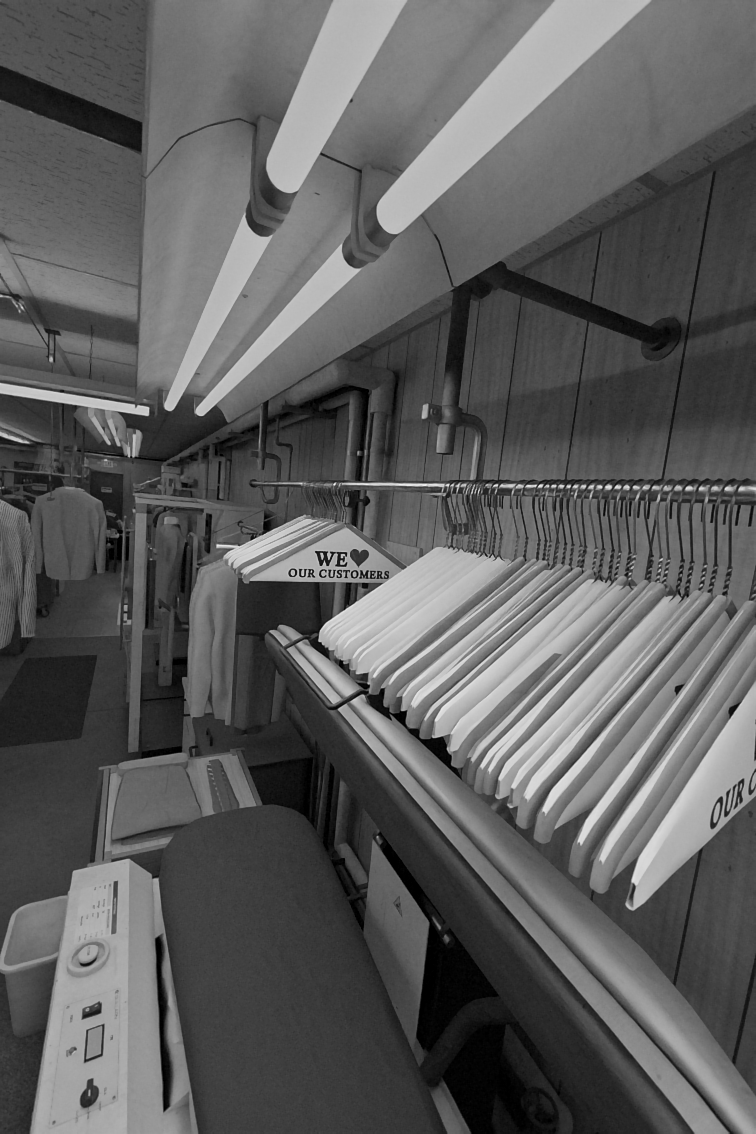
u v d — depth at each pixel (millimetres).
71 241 1311
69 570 4069
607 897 977
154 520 6214
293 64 309
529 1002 538
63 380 1957
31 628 2396
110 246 1318
